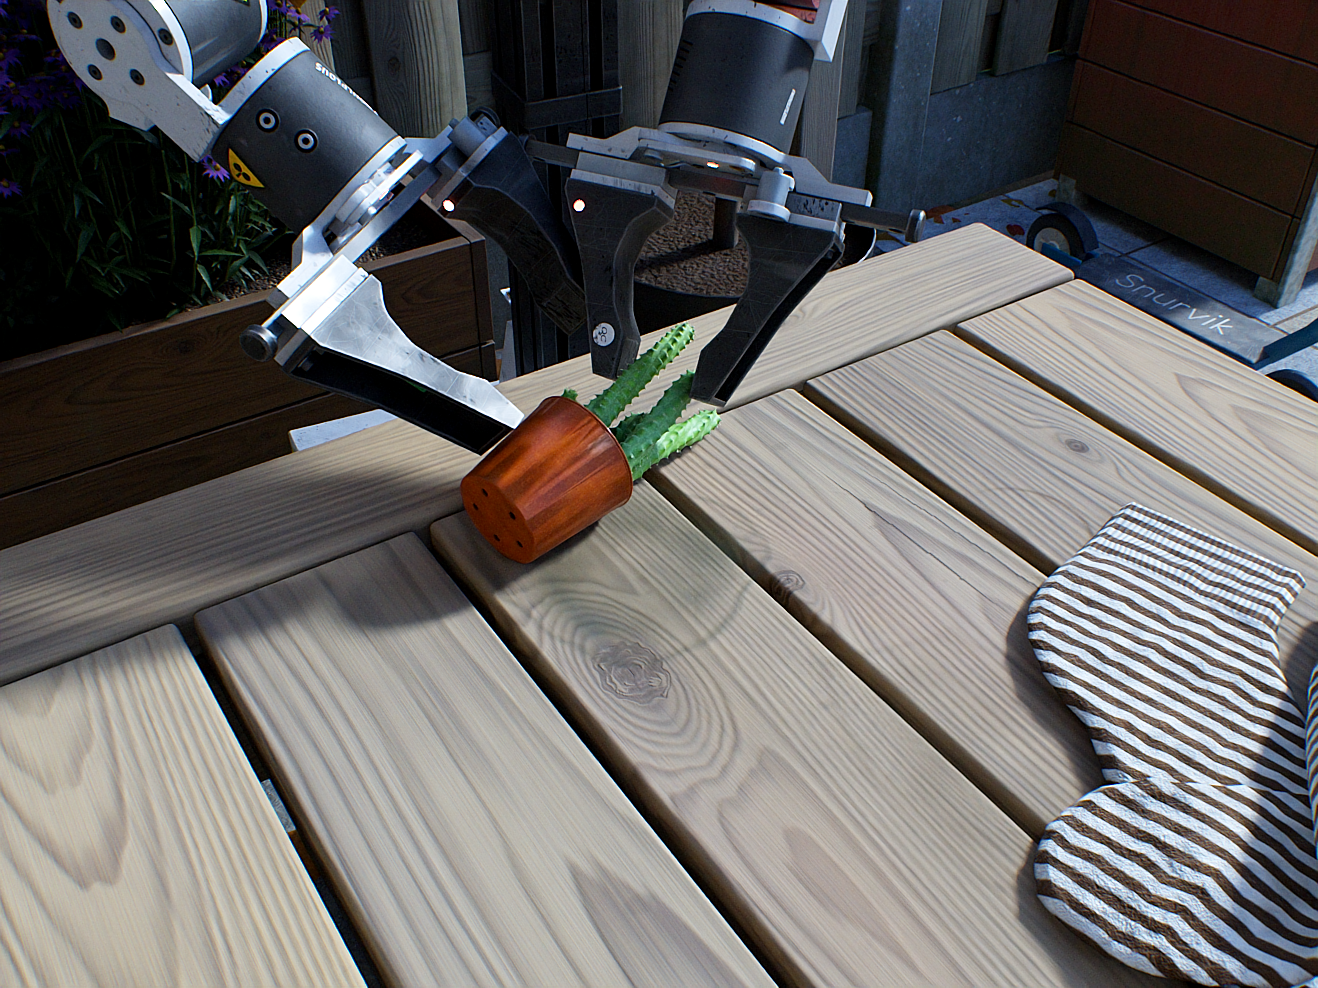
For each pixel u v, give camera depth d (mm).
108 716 458
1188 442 590
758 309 524
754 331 524
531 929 390
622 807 426
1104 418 609
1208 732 443
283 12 1245
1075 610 490
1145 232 2380
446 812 425
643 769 439
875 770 438
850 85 2183
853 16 2108
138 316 1388
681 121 522
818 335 663
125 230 1200
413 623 495
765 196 514
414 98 1756
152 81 467
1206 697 455
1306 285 2222
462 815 424
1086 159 2388
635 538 535
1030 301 692
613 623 495
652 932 390
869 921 392
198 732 452
